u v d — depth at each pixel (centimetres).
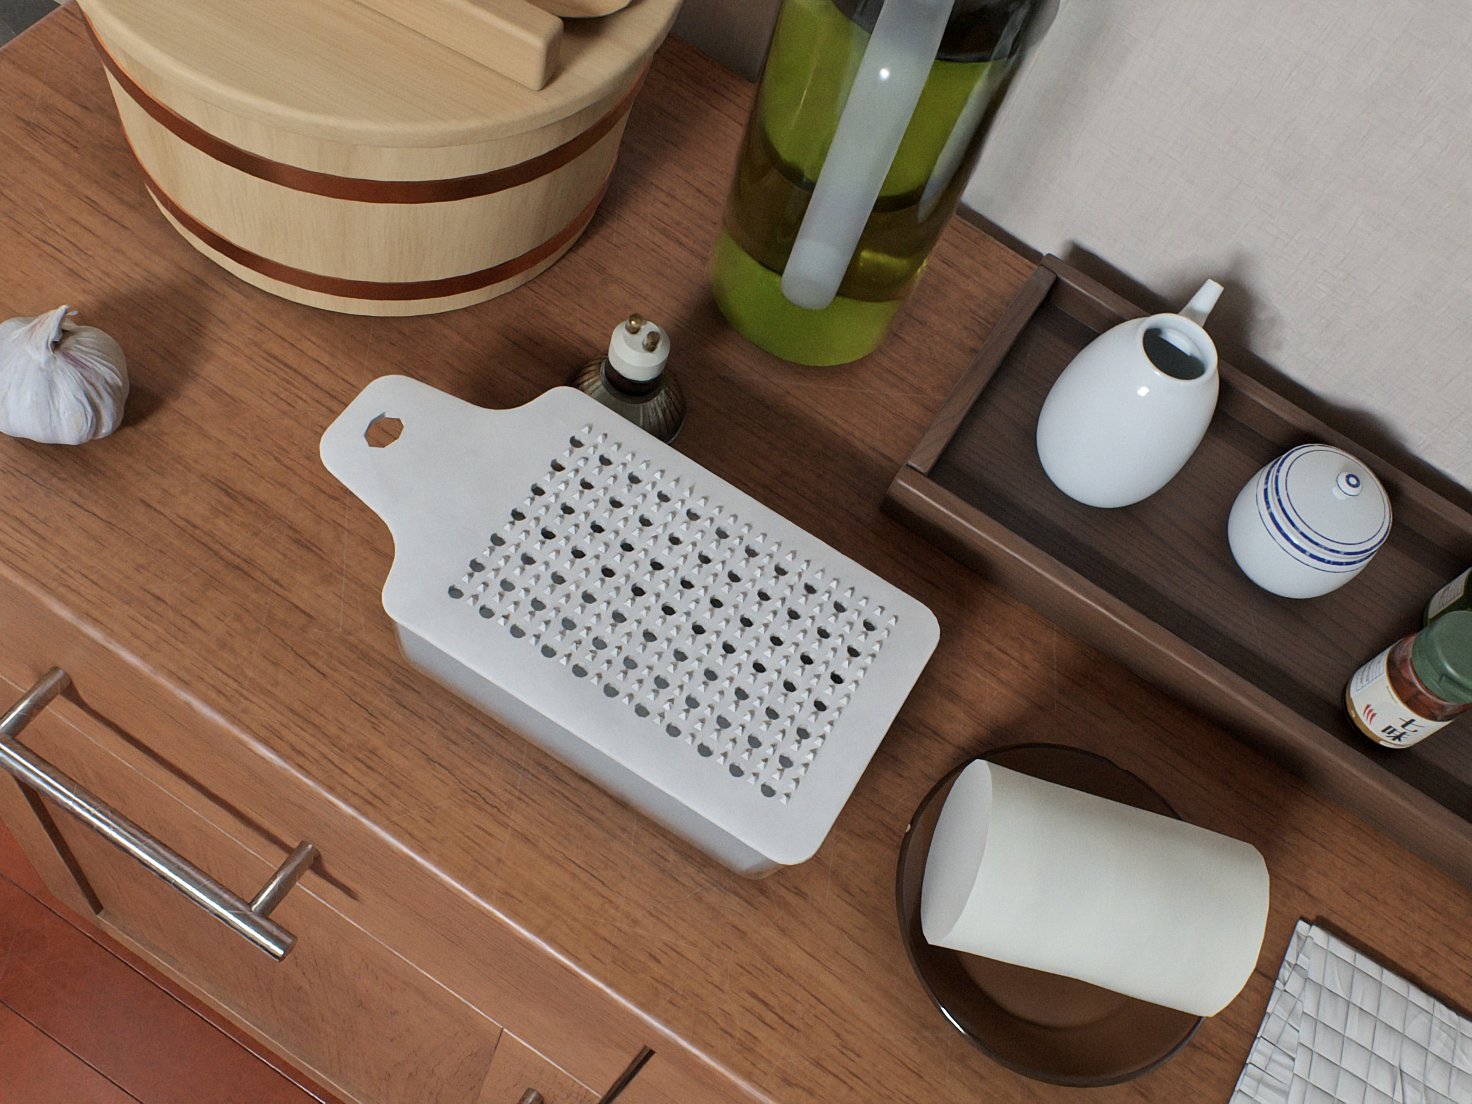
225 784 64.2
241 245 60.0
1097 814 52.4
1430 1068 58.3
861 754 53.6
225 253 60.9
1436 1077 58.2
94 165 63.5
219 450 59.1
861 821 58.2
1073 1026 55.7
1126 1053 54.8
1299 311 69.4
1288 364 72.0
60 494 56.9
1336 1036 57.8
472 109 52.6
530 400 63.2
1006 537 62.2
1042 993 56.0
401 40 53.2
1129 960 51.4
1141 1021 55.9
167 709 56.7
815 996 54.9
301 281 60.8
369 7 53.3
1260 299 70.1
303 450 59.9
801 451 65.0
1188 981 51.9
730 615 54.8
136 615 55.5
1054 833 51.1
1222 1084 56.8
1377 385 70.1
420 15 52.6
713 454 64.0
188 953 113.5
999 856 50.3
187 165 57.0
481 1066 84.4
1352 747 63.6
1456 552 69.2
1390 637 66.5
